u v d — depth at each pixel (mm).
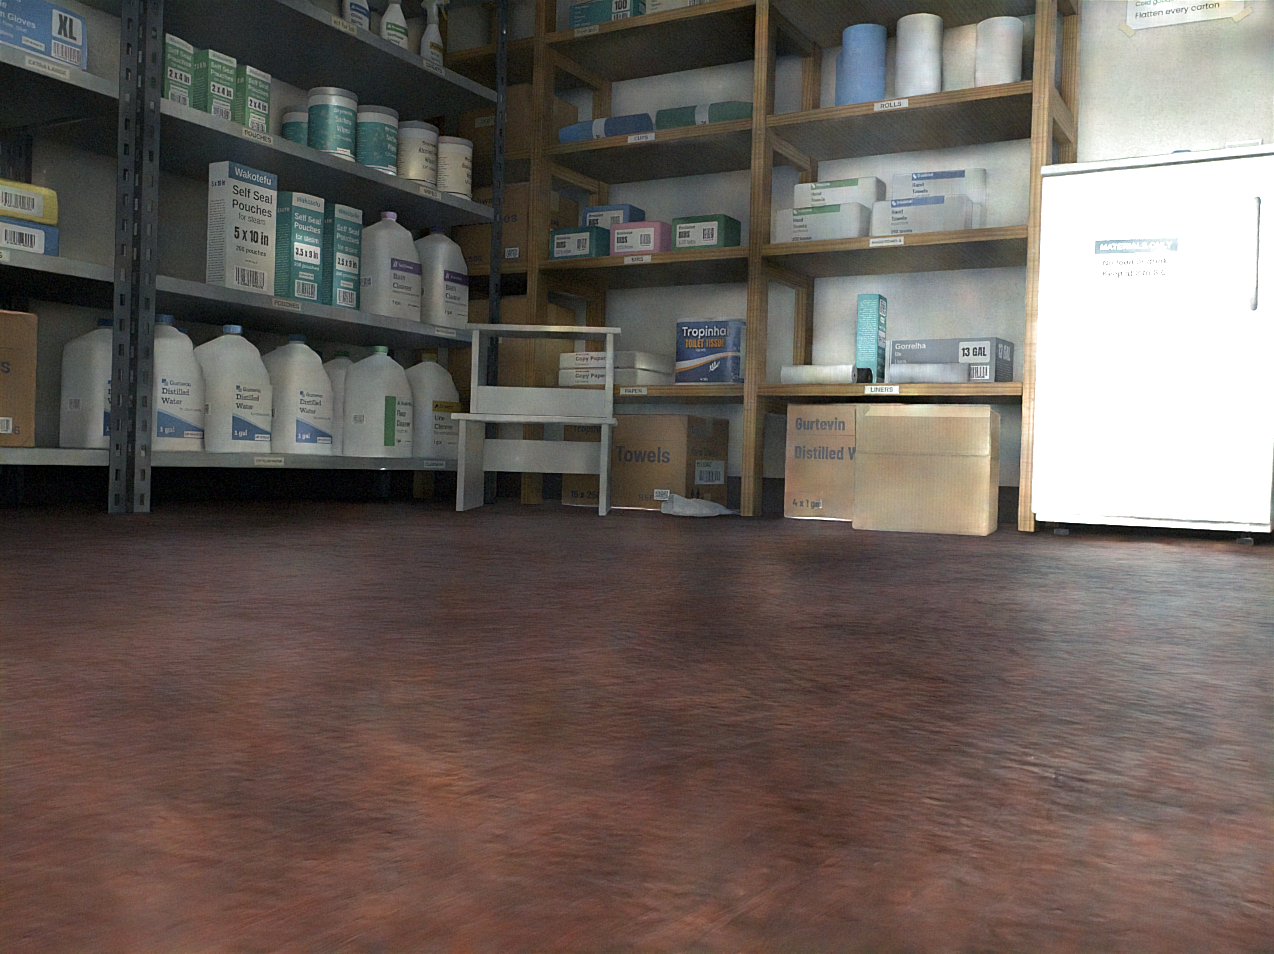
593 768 525
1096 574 1636
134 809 446
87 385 2596
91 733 561
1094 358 2584
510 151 3589
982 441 2544
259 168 2883
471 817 449
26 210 2234
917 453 2600
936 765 549
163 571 1301
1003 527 2953
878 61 3061
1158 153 3026
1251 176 2430
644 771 523
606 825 444
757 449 3178
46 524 1999
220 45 2992
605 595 1200
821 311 3493
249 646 823
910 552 1959
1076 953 338
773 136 3211
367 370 3086
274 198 2743
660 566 1553
